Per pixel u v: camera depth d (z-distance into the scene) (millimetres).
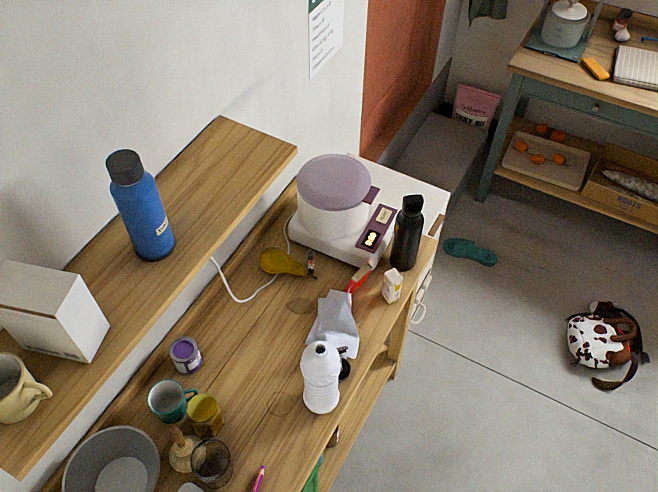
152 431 1360
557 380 2349
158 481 1294
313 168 1550
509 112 2450
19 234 923
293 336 1507
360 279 1503
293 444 1342
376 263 1596
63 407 885
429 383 2338
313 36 1535
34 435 860
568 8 2246
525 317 2520
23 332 883
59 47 851
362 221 1588
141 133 1083
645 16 2373
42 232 964
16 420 864
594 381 2342
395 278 1492
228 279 1611
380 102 2469
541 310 2541
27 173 889
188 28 1084
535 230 2804
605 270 2668
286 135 1630
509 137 2853
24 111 842
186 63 1119
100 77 942
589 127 2861
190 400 1301
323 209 1494
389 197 1982
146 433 1357
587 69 2249
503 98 2984
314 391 1283
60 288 832
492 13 2602
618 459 2168
